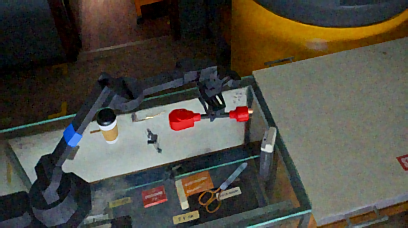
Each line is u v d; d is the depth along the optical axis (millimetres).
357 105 1361
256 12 1777
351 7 1511
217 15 2712
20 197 1106
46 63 3063
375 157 1214
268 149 1070
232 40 2131
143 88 1048
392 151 1227
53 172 1012
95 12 3562
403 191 1132
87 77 2981
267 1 1665
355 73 1468
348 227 1077
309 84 1440
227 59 3052
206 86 1217
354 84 1430
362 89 1411
